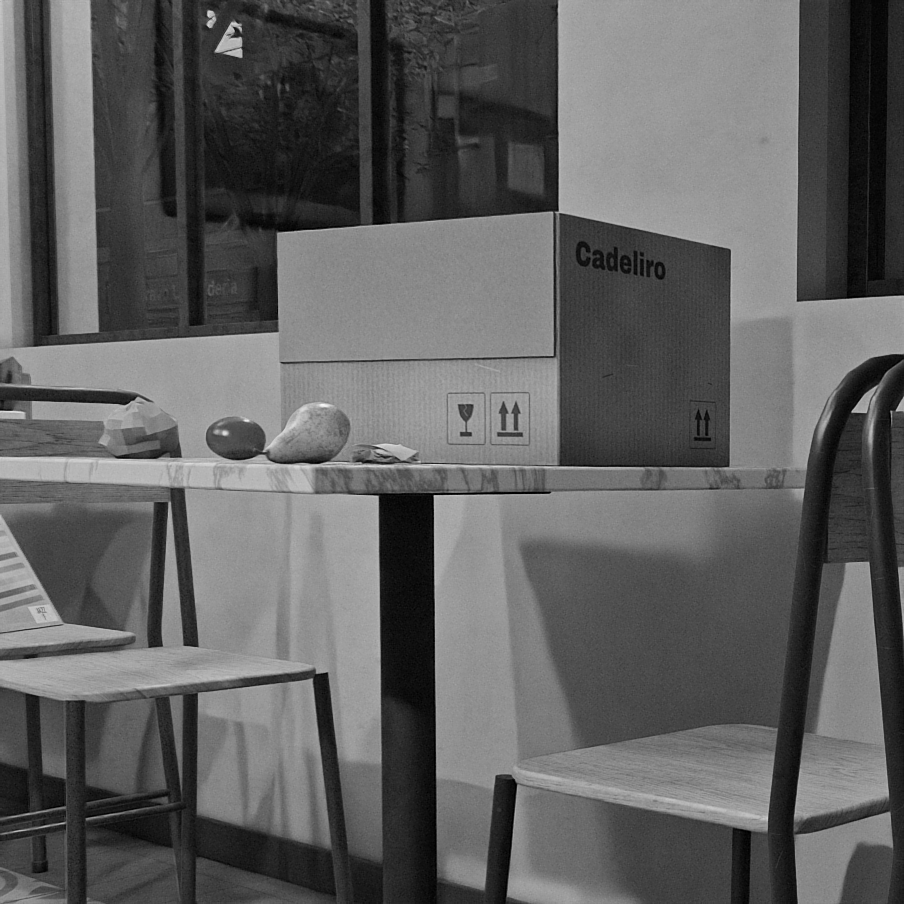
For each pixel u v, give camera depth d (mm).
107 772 3180
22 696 3376
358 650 2660
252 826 2881
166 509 2552
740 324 2115
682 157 2160
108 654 2314
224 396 2855
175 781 2589
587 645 2327
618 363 1747
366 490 1442
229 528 2870
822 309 2031
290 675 2171
